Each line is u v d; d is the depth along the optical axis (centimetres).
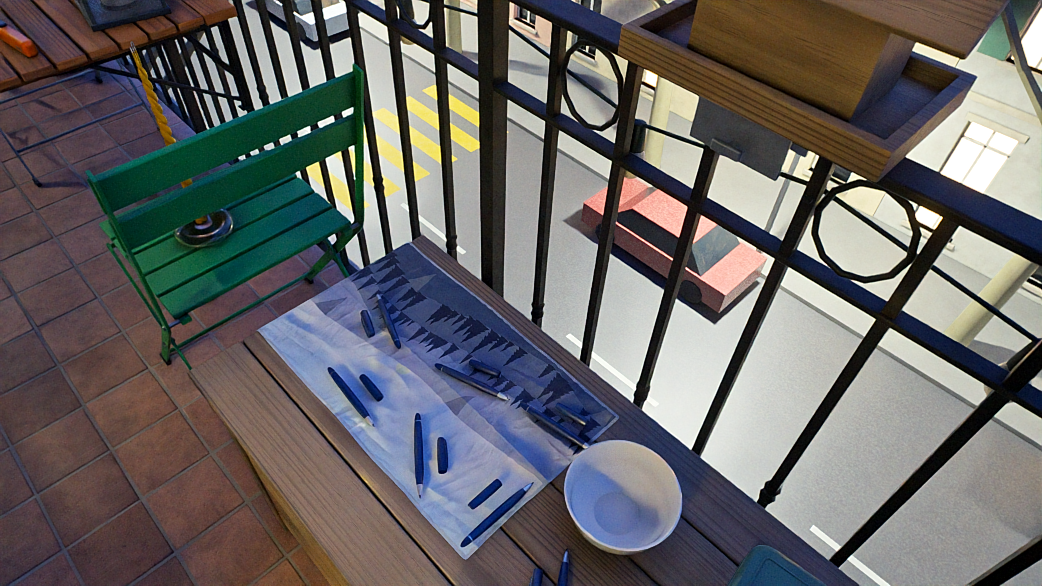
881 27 46.3
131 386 160.0
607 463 89.4
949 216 53.9
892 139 52.5
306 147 109.0
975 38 43.1
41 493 141.7
